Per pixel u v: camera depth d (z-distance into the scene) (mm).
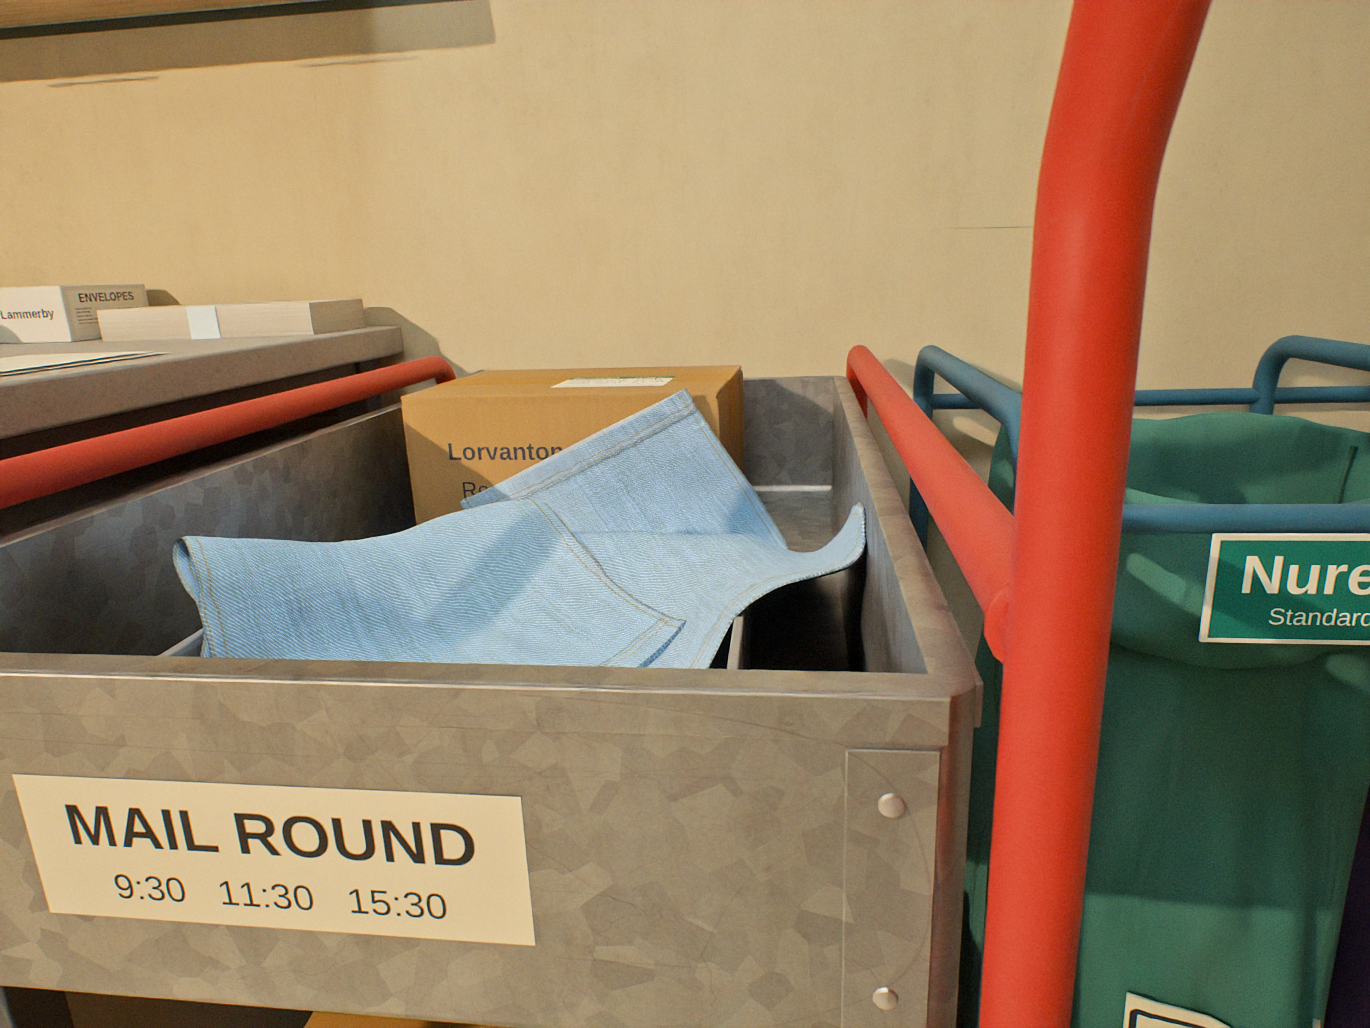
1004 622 203
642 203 887
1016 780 201
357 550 496
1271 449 720
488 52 867
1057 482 179
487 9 856
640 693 227
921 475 342
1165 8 140
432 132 895
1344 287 824
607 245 903
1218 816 546
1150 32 142
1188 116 803
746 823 235
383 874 256
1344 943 782
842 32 821
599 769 237
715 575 479
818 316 894
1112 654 561
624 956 253
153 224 960
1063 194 166
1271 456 720
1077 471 177
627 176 882
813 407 862
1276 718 533
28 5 851
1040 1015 213
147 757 256
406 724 239
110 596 443
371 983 268
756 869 239
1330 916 581
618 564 518
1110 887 584
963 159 837
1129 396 175
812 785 230
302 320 822
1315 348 727
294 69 896
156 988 281
